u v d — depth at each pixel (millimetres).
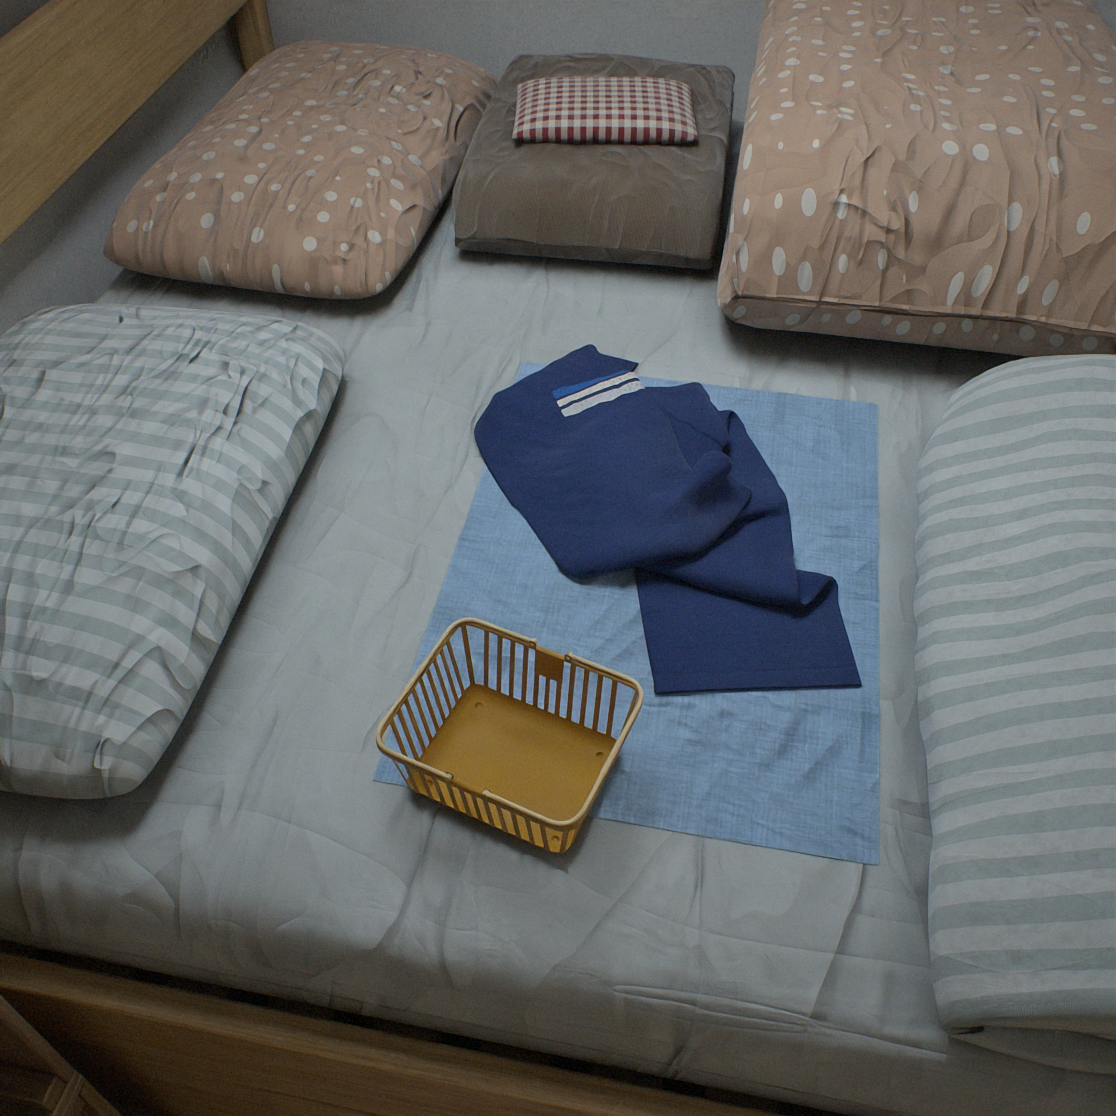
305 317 1308
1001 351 1178
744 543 1030
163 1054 934
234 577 948
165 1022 864
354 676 943
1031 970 686
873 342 1263
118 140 1517
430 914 801
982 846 746
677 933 787
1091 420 959
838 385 1210
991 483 962
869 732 898
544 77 1519
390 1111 922
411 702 923
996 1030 704
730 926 789
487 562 1032
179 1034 879
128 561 889
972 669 849
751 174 1135
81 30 1320
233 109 1423
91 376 1036
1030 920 698
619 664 948
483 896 808
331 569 1029
